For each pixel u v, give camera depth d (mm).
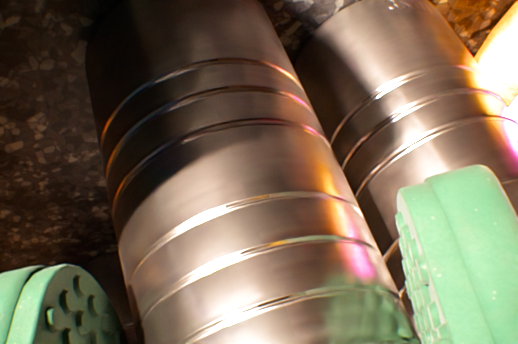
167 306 78
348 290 76
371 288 78
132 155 92
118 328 87
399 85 113
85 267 174
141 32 103
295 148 89
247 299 73
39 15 107
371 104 114
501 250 56
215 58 97
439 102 109
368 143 113
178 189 84
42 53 113
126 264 89
